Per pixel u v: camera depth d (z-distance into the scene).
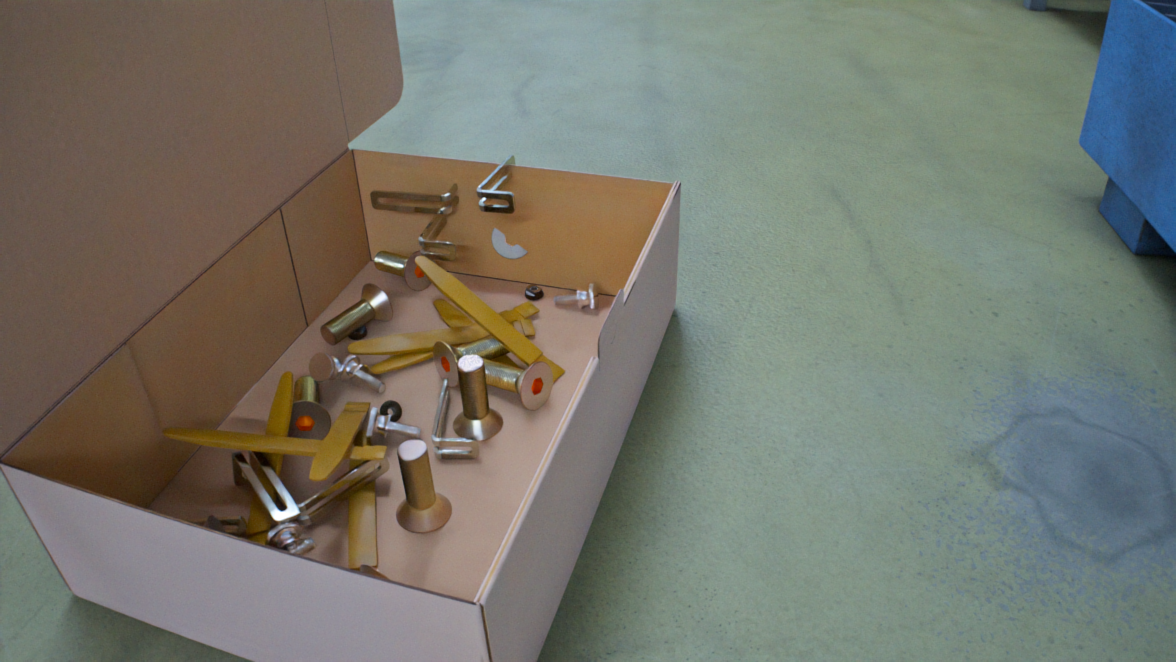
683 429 0.533
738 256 0.697
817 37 1.169
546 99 0.984
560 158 0.853
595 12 1.275
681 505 0.482
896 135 0.892
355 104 0.642
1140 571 0.425
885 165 0.832
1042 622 0.405
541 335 0.613
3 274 0.366
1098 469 0.489
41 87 0.371
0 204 0.359
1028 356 0.582
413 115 0.956
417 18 1.276
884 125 0.914
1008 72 1.065
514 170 0.615
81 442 0.424
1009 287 0.653
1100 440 0.510
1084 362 0.574
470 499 0.487
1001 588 0.424
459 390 0.565
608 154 0.859
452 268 0.681
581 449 0.422
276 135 0.555
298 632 0.367
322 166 0.613
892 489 0.486
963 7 1.319
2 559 0.448
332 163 0.625
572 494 0.418
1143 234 0.678
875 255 0.695
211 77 0.485
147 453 0.475
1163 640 0.388
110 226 0.428
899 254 0.696
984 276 0.667
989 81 1.034
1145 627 0.396
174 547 0.359
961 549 0.447
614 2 1.320
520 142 0.887
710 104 0.964
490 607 0.320
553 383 0.569
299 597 0.349
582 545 0.457
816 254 0.697
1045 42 1.180
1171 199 0.599
